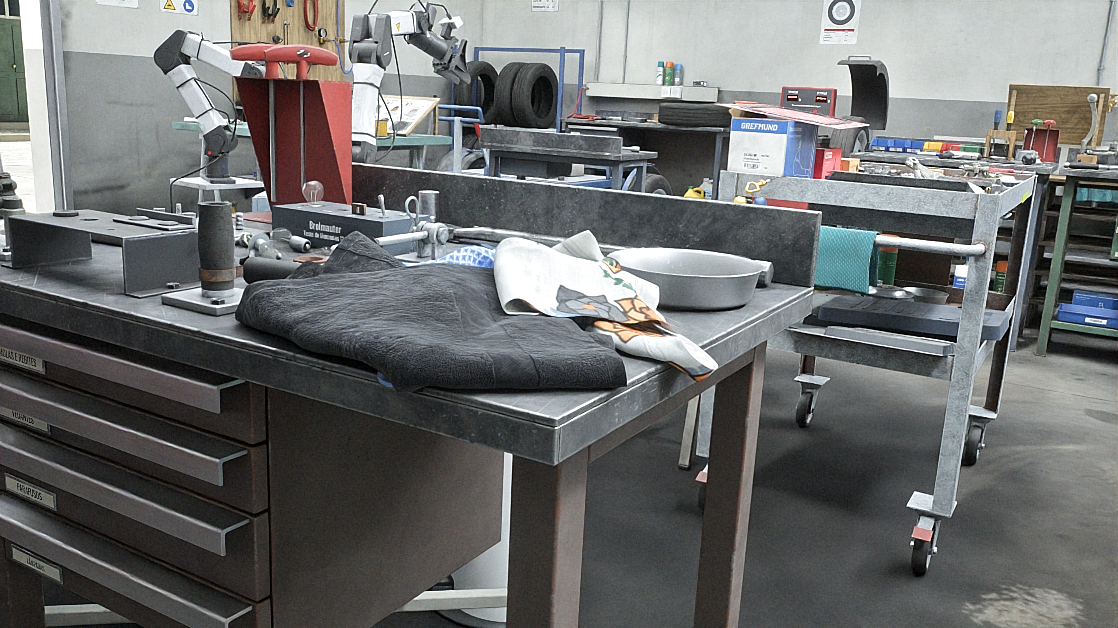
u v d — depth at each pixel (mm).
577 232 1116
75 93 5689
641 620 2001
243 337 684
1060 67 6661
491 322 653
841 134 6653
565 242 770
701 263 960
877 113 7157
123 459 882
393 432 943
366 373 618
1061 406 3652
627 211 1077
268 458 803
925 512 2252
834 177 2225
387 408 614
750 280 854
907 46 7152
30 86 5605
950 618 2071
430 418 596
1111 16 6431
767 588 2160
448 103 8802
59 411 870
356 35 2335
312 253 1037
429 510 1018
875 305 2555
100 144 5880
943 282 3055
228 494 811
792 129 2286
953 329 2365
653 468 2831
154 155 6220
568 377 590
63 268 892
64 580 975
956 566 2311
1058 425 3422
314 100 1260
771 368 3977
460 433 586
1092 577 2291
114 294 797
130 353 822
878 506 2640
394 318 636
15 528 948
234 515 804
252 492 794
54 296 788
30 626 1071
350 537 911
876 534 2464
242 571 819
